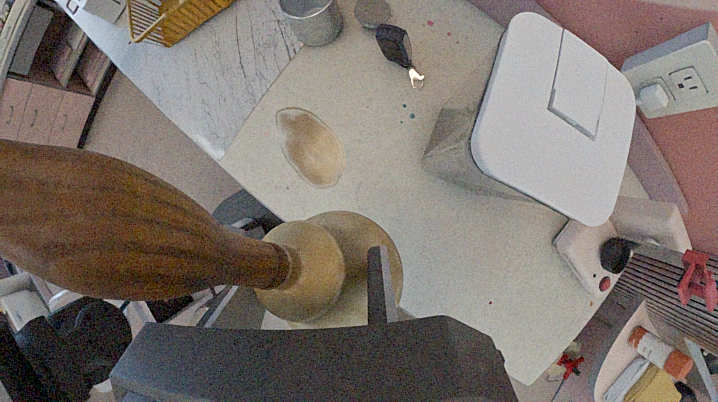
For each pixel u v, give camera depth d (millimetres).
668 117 190
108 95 1226
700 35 89
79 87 1021
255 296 113
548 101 112
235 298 95
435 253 333
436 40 305
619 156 111
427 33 305
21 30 467
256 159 334
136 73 331
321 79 320
